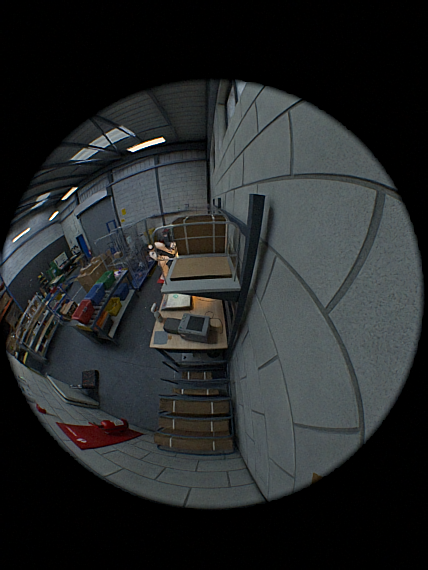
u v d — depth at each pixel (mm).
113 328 1775
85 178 1938
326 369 123
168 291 505
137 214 4465
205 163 3152
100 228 4385
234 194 670
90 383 1039
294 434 122
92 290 1532
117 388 1205
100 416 605
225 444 477
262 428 284
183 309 1320
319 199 114
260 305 471
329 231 119
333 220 103
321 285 160
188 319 1022
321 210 120
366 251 61
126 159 2235
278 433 179
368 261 59
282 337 295
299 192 154
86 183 2192
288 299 271
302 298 216
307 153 74
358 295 81
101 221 4125
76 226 3707
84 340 1718
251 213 296
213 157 2278
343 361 92
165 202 4304
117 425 495
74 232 3904
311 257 178
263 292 435
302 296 216
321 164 65
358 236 67
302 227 184
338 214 89
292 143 86
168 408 778
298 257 219
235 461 318
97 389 1068
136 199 3915
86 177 1917
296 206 181
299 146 76
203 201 4448
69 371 1055
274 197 252
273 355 338
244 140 258
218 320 1206
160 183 3610
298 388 184
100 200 3290
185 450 503
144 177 3231
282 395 239
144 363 1612
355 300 87
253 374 512
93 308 1375
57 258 3447
